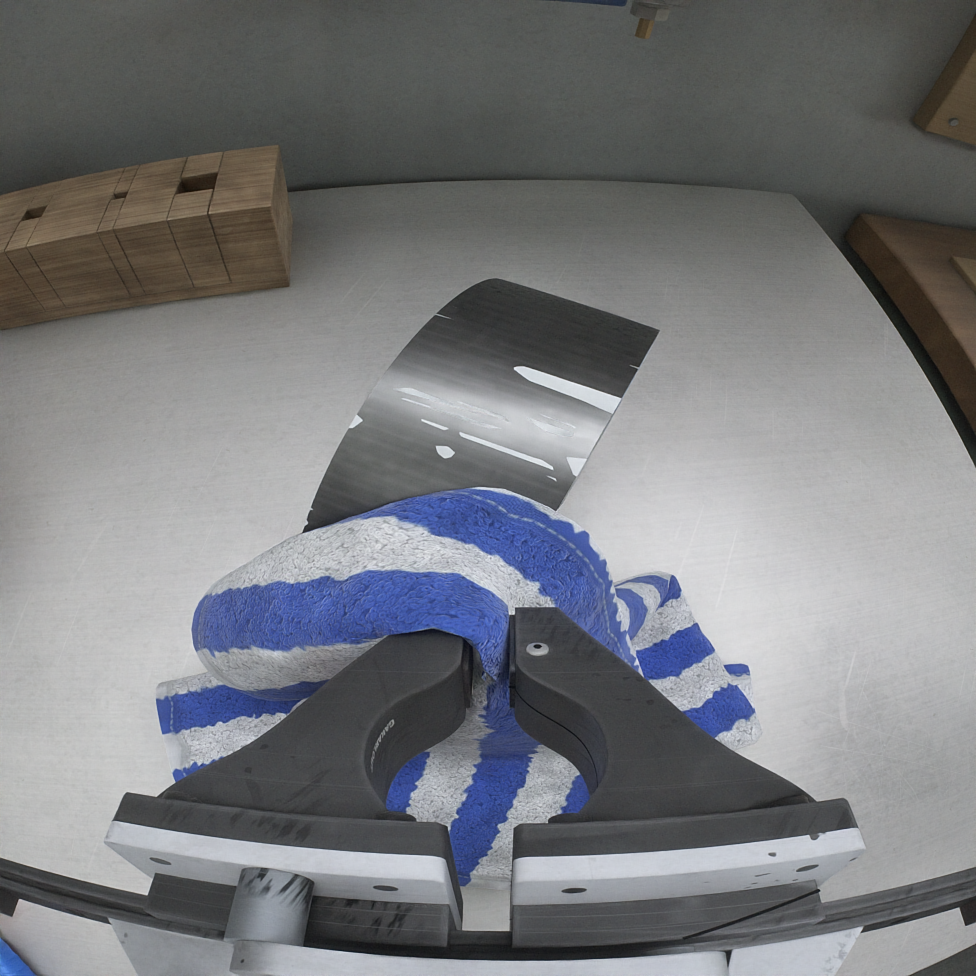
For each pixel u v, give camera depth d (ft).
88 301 1.062
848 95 1.142
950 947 0.653
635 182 1.387
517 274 1.198
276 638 0.463
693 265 1.255
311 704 0.350
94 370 1.040
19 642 0.817
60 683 0.798
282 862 0.218
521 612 0.441
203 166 0.986
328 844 0.229
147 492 0.944
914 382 1.167
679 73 1.105
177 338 1.081
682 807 0.273
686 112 1.228
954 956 2.693
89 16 0.727
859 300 1.263
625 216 1.314
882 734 0.845
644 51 1.041
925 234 1.547
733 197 1.398
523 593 0.474
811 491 1.028
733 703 0.797
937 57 0.963
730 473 1.031
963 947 0.649
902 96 1.121
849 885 0.727
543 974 0.172
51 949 0.588
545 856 0.224
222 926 0.217
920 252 1.494
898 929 0.682
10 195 0.950
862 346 1.196
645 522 0.981
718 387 1.109
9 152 1.010
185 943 0.215
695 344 1.151
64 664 0.812
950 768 0.818
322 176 1.333
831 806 0.234
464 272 1.191
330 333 1.102
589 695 0.358
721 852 0.219
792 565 0.965
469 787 0.740
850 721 0.854
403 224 1.249
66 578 0.871
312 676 0.489
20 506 0.915
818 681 0.882
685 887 0.224
